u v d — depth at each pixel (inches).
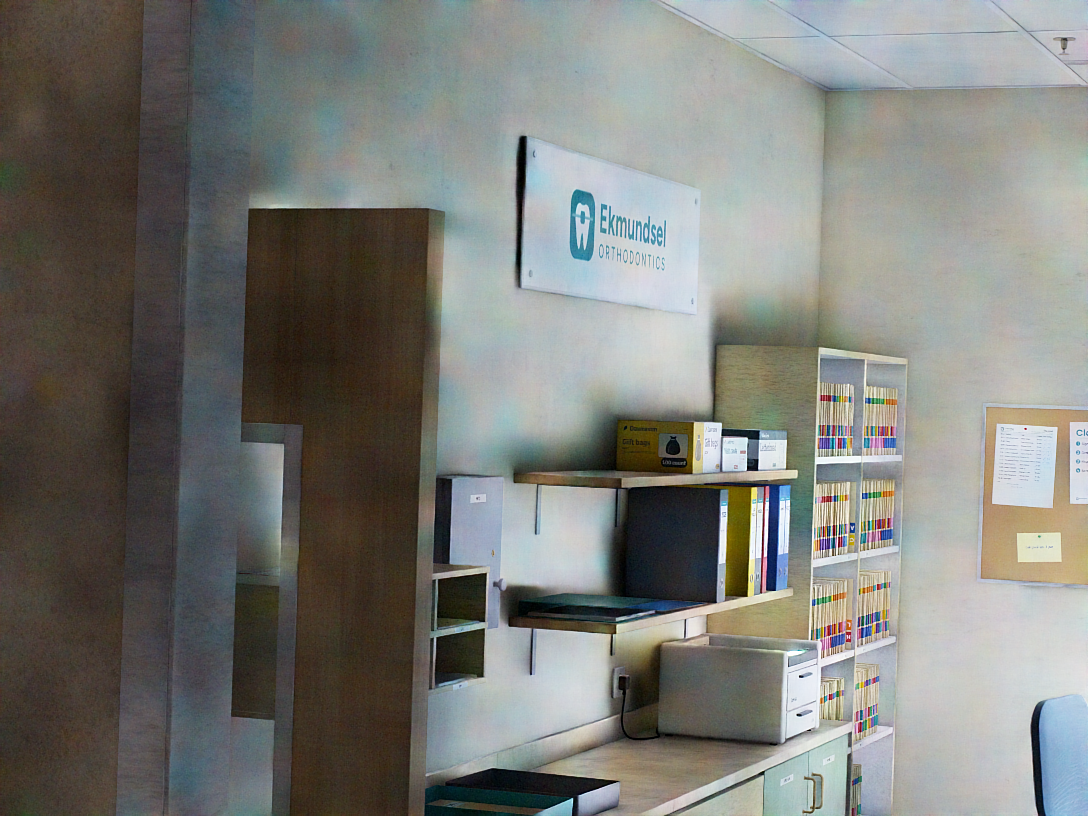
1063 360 327.19
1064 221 327.39
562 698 251.47
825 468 314.61
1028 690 328.35
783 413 292.89
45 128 104.71
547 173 240.70
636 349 269.44
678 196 278.86
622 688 265.82
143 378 102.45
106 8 103.65
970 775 331.13
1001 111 330.76
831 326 339.25
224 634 105.71
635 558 266.25
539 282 239.64
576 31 249.10
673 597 264.55
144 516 102.34
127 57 103.23
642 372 271.56
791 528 292.32
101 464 103.44
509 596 237.07
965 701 331.52
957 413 332.46
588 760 249.80
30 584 104.68
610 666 264.83
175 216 101.98
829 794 281.87
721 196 296.70
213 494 104.41
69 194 104.21
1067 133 327.40
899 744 334.86
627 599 243.72
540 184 239.06
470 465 227.06
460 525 215.84
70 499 103.99
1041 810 284.05
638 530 266.16
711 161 292.54
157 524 102.10
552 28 242.86
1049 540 327.03
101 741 103.25
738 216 303.51
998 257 330.65
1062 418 326.63
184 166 101.86
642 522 266.00
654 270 271.84
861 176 337.93
